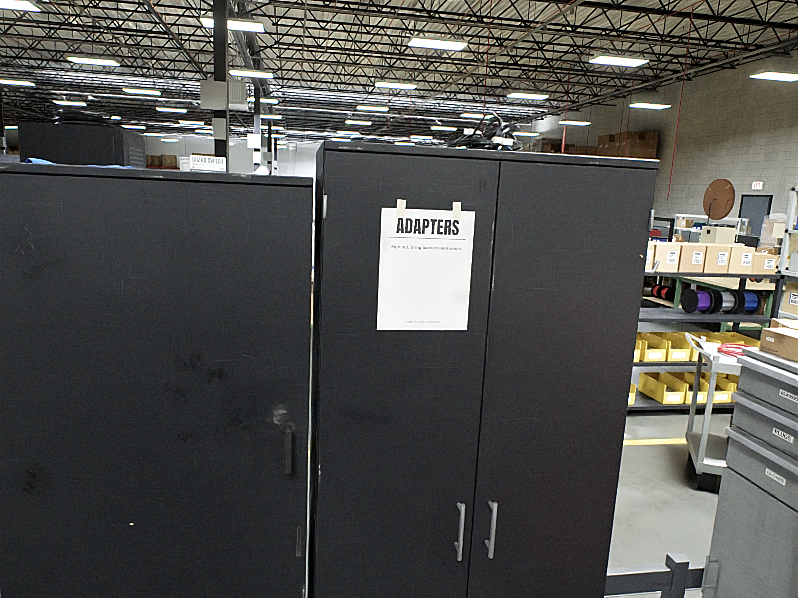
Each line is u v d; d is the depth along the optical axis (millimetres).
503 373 1427
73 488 1287
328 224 1285
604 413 1498
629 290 1444
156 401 1282
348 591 1468
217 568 1382
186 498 1336
